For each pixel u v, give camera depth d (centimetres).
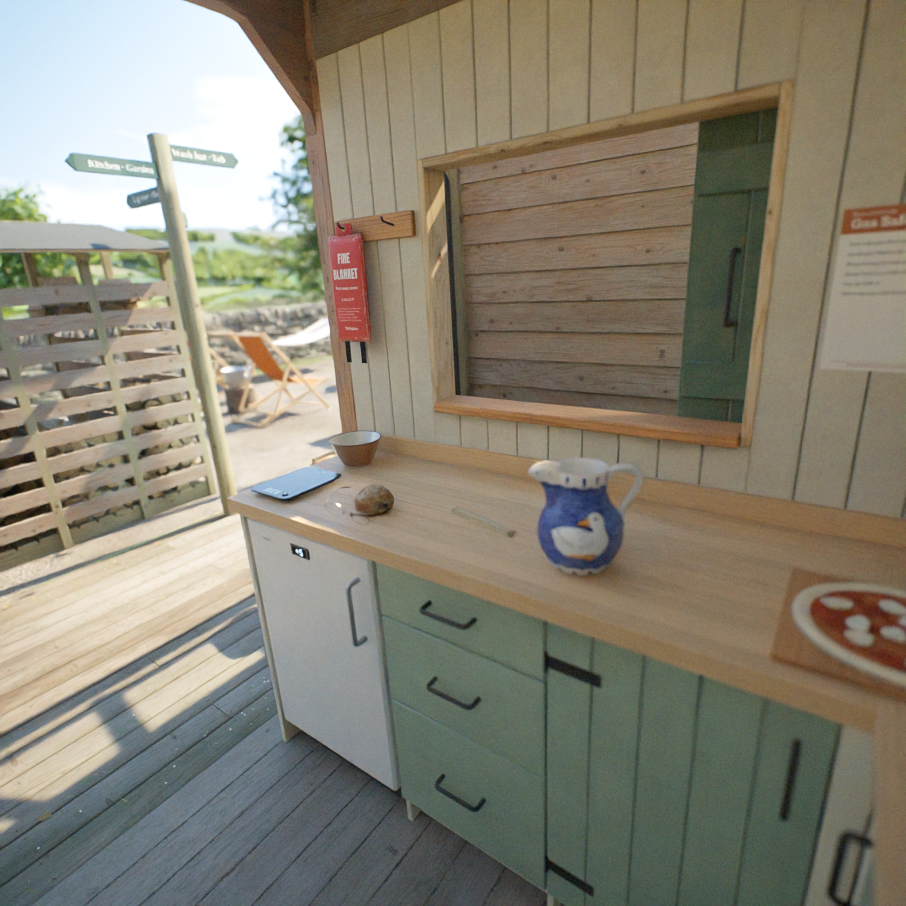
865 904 70.2
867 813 78.1
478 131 138.4
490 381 251.2
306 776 171.5
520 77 128.5
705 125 119.0
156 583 290.4
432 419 175.1
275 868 145.0
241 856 148.5
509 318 236.5
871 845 66.3
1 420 300.2
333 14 153.5
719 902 97.9
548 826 119.0
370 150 159.4
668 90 112.0
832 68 96.6
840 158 99.4
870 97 94.9
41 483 329.1
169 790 169.6
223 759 179.4
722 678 83.1
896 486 108.6
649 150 186.2
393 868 143.3
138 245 345.5
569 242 212.0
